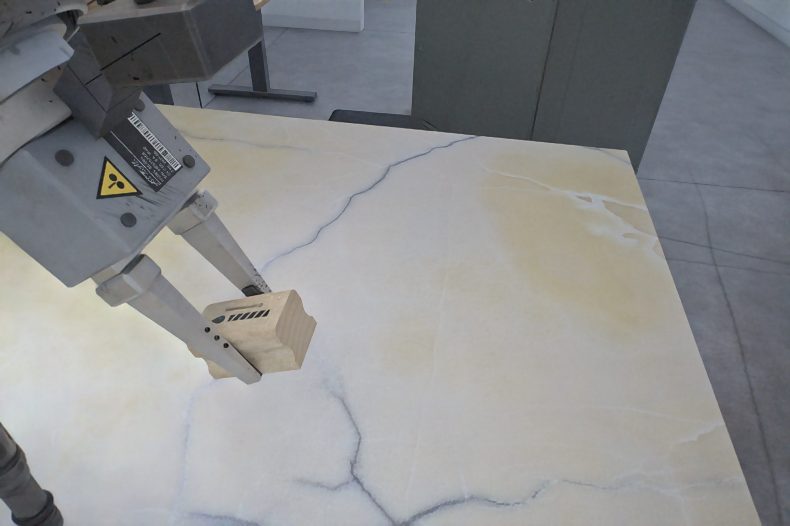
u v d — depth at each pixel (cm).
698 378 64.7
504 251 83.5
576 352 67.4
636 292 76.7
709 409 61.2
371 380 63.2
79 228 21.3
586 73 173.8
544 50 158.0
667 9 178.5
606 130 197.4
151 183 23.3
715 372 165.3
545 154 109.4
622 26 170.8
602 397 62.1
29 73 20.0
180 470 53.7
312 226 87.4
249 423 58.2
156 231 24.8
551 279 78.5
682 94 346.8
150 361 64.5
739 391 159.8
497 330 70.1
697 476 54.7
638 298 75.7
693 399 62.2
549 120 176.5
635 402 61.7
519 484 53.5
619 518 51.1
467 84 191.0
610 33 169.5
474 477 53.9
